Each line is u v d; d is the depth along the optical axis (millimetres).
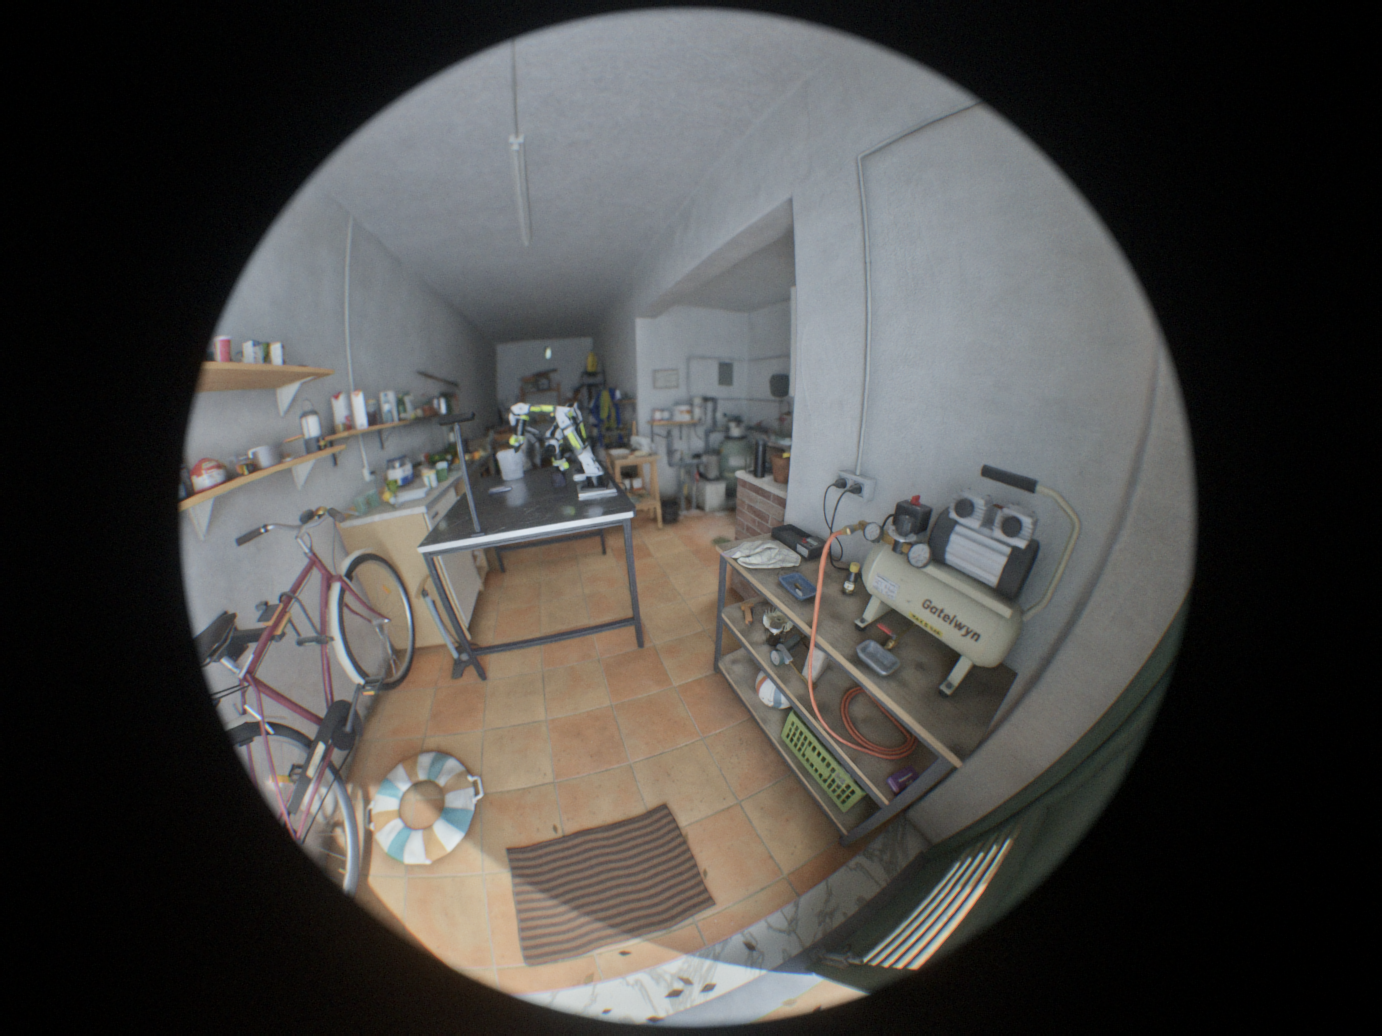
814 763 846
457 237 1492
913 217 515
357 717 614
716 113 756
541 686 1352
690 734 1155
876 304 743
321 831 340
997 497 552
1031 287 337
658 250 2182
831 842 665
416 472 1897
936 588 552
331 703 541
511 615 1853
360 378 1261
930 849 520
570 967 297
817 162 679
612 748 1076
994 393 507
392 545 1234
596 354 6070
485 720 1108
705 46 381
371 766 709
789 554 1118
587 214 1642
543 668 1467
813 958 314
